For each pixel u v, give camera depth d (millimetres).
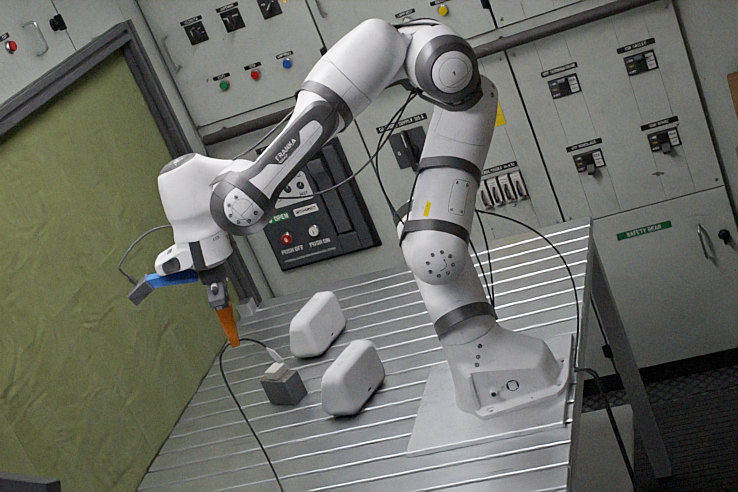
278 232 3320
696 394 3237
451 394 2182
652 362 3292
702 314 3191
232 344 1963
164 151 2811
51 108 2408
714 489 2841
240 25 3085
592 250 2660
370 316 2666
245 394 2559
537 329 2306
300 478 2141
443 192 1927
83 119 2513
